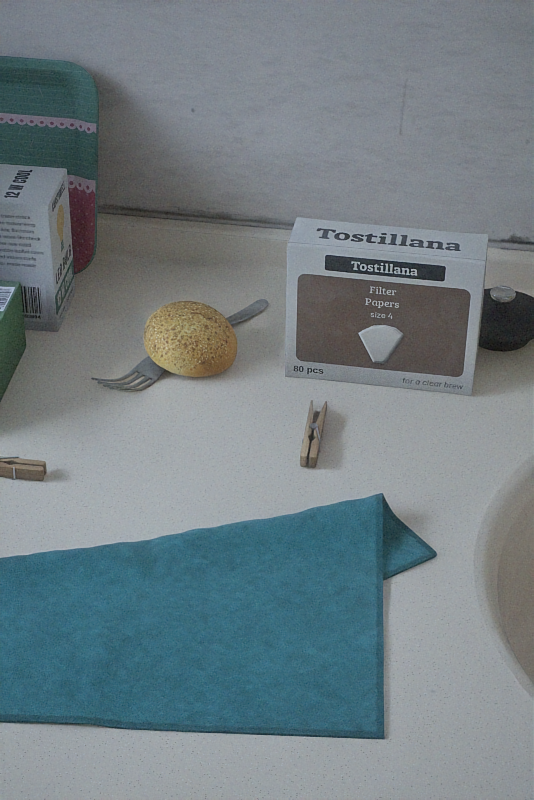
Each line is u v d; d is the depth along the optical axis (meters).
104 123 1.363
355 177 1.354
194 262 1.401
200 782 0.921
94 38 1.320
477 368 1.275
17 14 1.319
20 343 1.271
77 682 0.979
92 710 0.960
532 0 1.242
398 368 1.239
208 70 1.320
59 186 1.273
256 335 1.311
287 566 1.070
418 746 0.946
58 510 1.122
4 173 1.285
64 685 0.978
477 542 1.099
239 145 1.354
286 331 1.236
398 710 0.969
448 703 0.974
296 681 0.985
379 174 1.349
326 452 1.181
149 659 0.997
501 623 1.048
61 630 1.017
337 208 1.374
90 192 1.355
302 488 1.146
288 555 1.078
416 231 1.211
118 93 1.345
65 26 1.318
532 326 1.288
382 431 1.204
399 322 1.214
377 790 0.918
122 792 0.914
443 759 0.938
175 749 0.941
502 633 1.030
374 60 1.291
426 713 0.967
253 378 1.260
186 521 1.114
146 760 0.934
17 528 1.106
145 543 1.079
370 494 1.141
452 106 1.303
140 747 0.942
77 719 0.954
